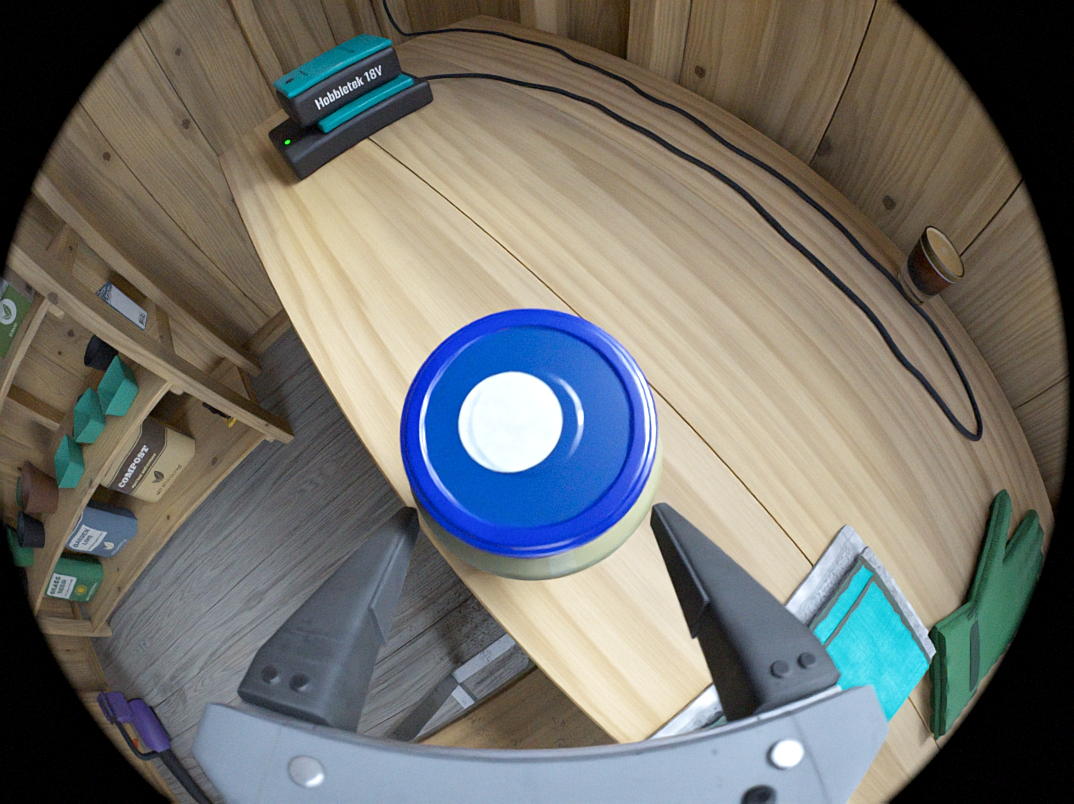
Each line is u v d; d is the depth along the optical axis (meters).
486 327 0.119
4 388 0.281
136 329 0.569
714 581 0.090
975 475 0.194
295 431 1.172
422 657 0.938
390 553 0.106
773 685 0.056
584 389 0.111
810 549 0.200
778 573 0.197
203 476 1.014
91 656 0.823
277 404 1.208
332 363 0.260
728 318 0.252
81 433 0.579
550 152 0.315
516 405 0.111
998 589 0.138
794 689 0.054
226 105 0.642
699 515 0.214
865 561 0.177
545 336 0.117
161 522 0.968
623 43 0.427
